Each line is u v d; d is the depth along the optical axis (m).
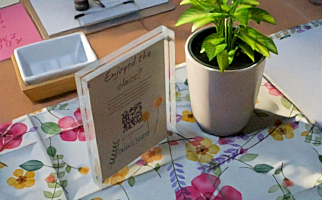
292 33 0.917
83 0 0.968
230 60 0.638
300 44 0.880
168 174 0.695
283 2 0.997
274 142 0.729
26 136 0.755
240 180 0.683
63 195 0.675
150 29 0.943
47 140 0.749
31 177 0.699
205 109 0.708
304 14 0.965
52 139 0.750
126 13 0.969
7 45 0.924
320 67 0.834
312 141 0.727
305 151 0.714
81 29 0.946
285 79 0.815
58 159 0.722
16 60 0.831
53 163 0.716
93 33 0.941
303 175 0.683
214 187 0.676
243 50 0.659
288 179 0.680
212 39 0.655
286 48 0.873
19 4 1.020
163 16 0.972
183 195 0.669
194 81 0.688
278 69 0.833
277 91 0.807
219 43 0.641
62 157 0.724
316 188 0.666
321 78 0.814
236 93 0.673
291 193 0.663
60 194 0.677
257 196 0.662
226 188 0.674
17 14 0.997
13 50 0.912
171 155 0.720
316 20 0.946
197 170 0.698
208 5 0.636
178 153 0.722
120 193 0.675
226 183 0.680
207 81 0.668
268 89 0.811
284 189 0.668
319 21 0.944
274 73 0.826
